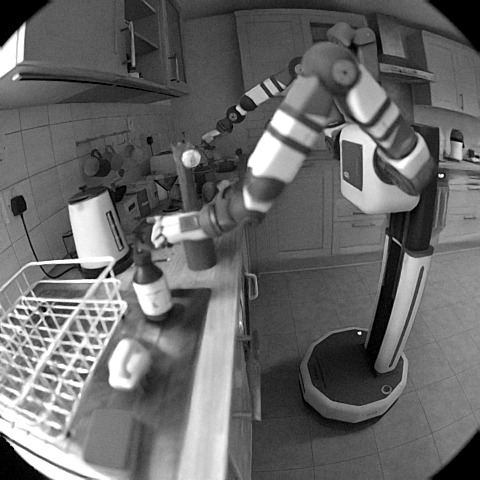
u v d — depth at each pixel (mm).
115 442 241
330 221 2029
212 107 2228
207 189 1140
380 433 900
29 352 416
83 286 643
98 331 484
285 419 1099
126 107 1331
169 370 396
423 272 749
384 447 822
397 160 451
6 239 545
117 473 212
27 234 589
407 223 737
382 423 947
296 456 900
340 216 2016
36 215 683
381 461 759
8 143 529
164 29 1031
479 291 1563
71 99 769
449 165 1712
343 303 1830
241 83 2124
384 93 351
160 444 268
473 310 1414
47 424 271
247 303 1380
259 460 906
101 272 657
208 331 473
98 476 210
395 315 848
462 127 2058
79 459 228
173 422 302
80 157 932
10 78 310
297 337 1608
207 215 503
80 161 934
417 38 1547
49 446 234
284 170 417
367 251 2125
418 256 720
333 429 994
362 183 658
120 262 696
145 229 962
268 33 1651
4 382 325
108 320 520
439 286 1763
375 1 1293
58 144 781
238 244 774
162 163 1454
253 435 1037
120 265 684
